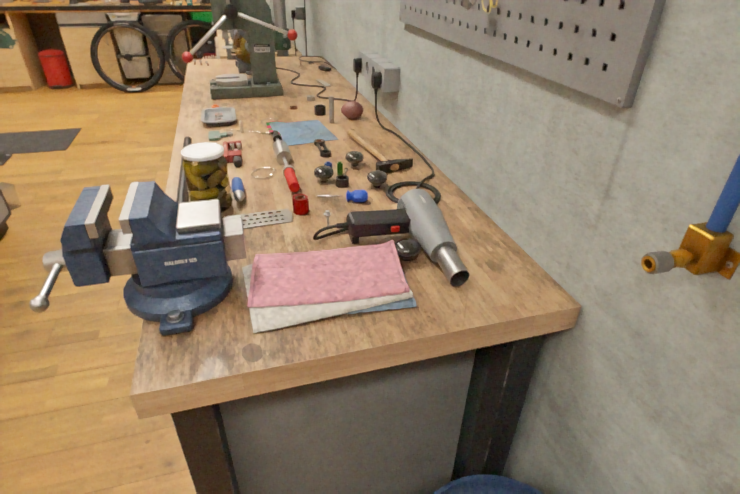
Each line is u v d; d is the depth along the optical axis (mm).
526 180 879
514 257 890
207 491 792
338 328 712
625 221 663
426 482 1182
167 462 1481
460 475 1414
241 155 1246
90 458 1487
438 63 1173
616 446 743
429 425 1054
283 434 925
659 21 569
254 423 884
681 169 568
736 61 490
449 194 1115
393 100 1534
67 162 3486
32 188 3106
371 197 1093
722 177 521
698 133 540
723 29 498
